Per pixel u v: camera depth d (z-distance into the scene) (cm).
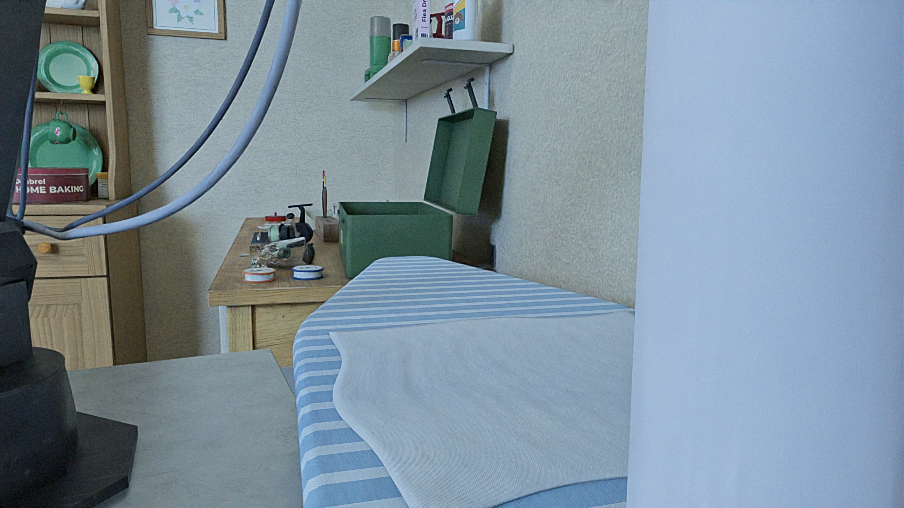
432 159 151.5
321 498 27.9
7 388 38.4
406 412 37.1
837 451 15.9
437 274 82.1
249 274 111.3
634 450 20.2
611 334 54.8
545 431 35.0
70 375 63.1
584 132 92.2
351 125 239.0
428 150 188.3
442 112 171.2
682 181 17.3
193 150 36.3
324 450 32.4
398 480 29.0
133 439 47.4
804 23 14.9
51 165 207.9
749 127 15.8
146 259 225.9
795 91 15.2
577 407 38.5
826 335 15.6
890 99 14.9
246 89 226.3
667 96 17.8
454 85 158.9
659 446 18.6
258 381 62.5
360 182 243.6
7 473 38.3
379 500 27.8
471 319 58.9
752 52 15.6
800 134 15.2
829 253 15.3
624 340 53.1
